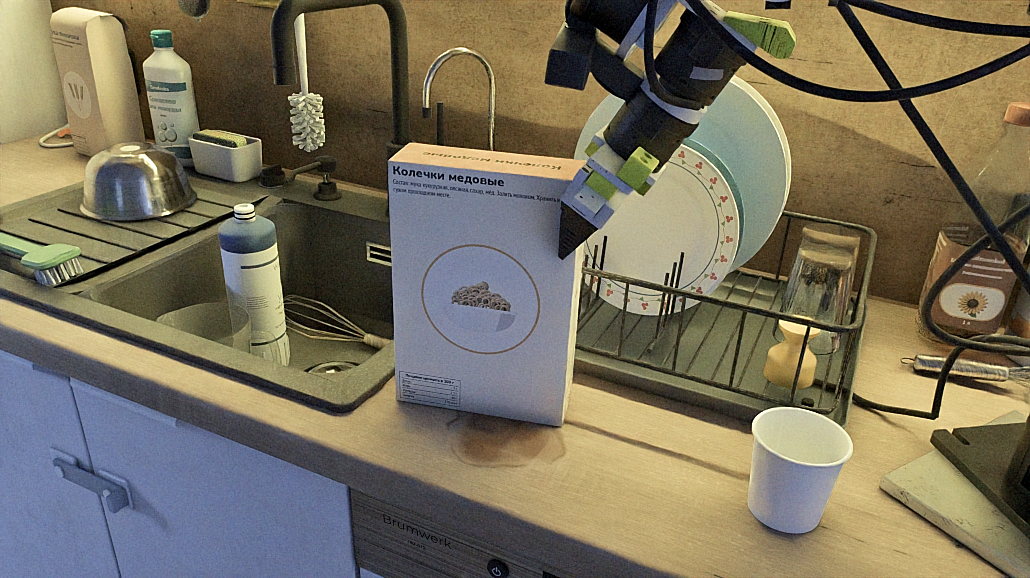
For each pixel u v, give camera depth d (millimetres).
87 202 1186
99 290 977
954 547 638
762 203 909
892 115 943
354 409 774
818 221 956
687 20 577
